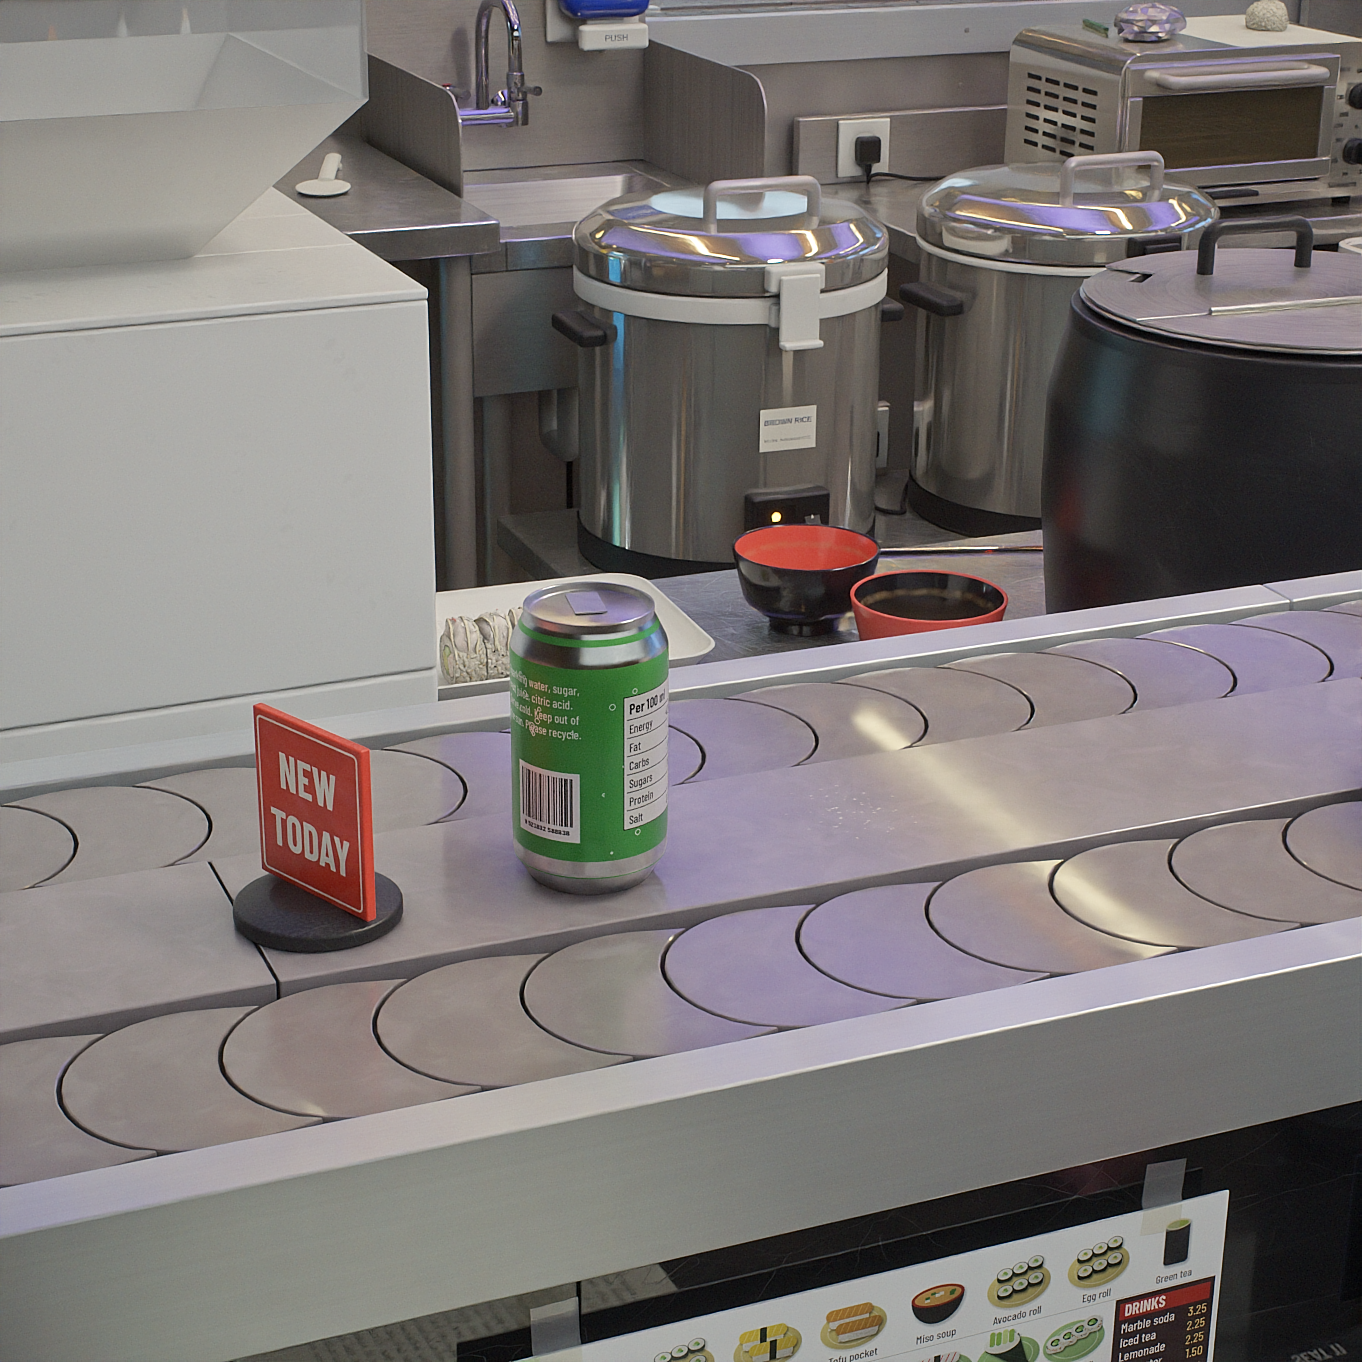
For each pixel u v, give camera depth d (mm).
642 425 3040
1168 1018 1025
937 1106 995
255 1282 903
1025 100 3802
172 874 1115
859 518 3144
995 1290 1052
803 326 2951
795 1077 964
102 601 1333
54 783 1207
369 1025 1001
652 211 3046
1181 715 1293
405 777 1223
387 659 1409
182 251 1402
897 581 1899
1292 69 3655
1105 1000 1016
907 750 1248
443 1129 923
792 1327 1018
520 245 3274
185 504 1334
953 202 3199
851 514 3125
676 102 3653
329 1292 917
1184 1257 1087
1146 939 1074
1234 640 1404
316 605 1382
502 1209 933
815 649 1375
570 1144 935
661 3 3946
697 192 3152
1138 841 1163
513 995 1025
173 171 1331
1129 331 1737
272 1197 894
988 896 1110
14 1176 900
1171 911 1098
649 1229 962
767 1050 978
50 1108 942
